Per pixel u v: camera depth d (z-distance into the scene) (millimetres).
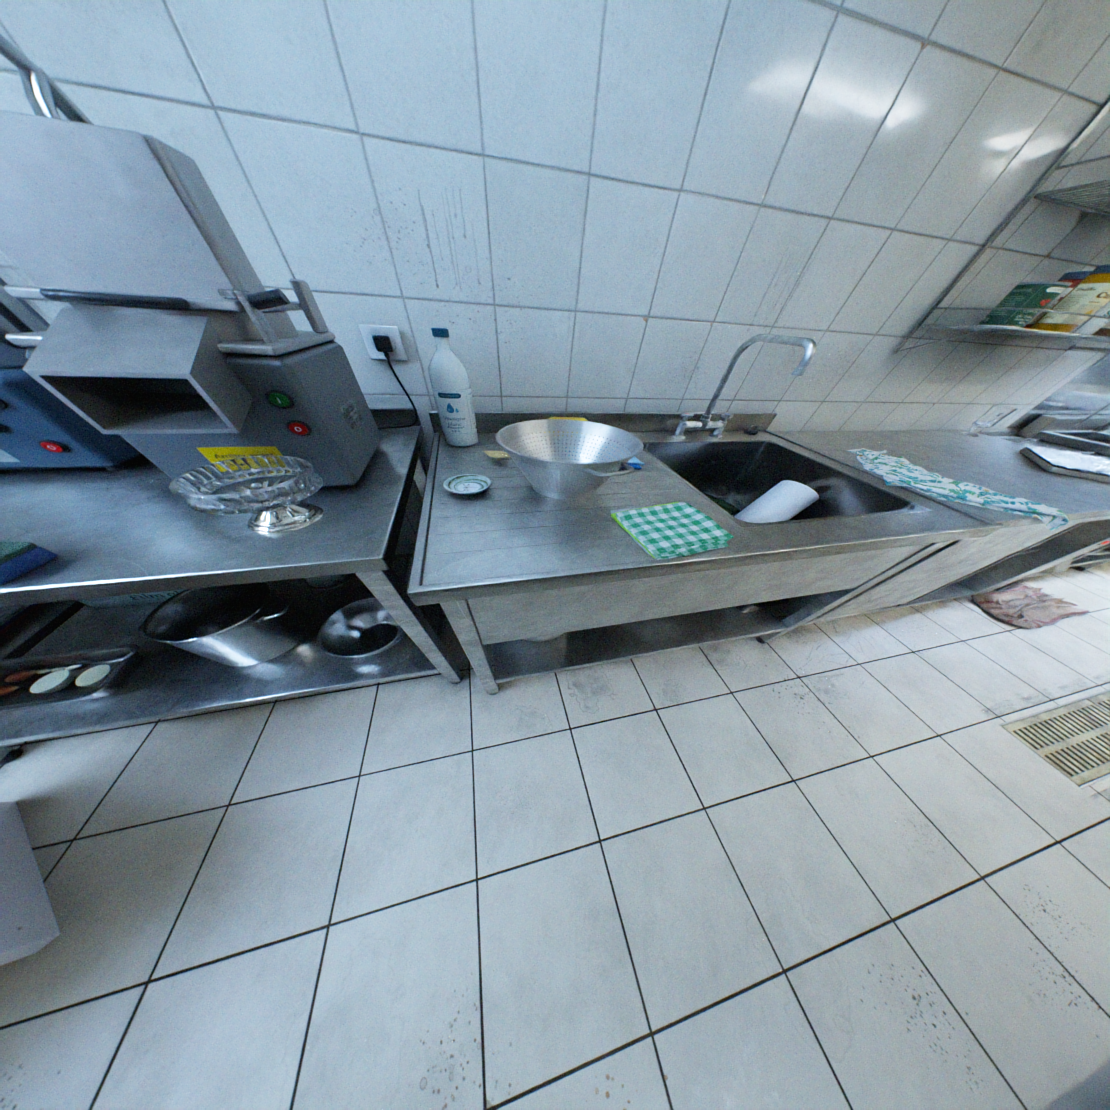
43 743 862
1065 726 1090
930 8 526
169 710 780
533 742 939
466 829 775
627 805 832
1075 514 776
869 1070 553
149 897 659
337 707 985
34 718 748
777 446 1050
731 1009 594
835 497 899
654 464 837
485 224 623
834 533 607
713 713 1043
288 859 715
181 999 567
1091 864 794
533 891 699
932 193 728
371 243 612
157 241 335
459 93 501
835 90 576
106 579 370
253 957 607
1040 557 1220
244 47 438
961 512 712
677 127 573
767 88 558
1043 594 1641
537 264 688
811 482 959
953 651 1314
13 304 468
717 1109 518
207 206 341
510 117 528
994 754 993
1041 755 1001
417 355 781
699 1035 570
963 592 1395
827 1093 534
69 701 773
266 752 878
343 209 571
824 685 1151
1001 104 634
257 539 446
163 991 572
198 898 662
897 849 795
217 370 366
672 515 602
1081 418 1476
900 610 1492
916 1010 606
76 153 286
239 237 573
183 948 611
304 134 502
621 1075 536
